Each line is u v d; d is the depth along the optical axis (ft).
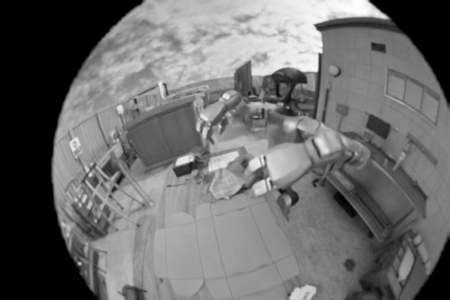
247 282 0.847
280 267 0.963
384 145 2.618
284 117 1.381
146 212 4.026
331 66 3.147
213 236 1.257
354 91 3.051
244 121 12.727
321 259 2.730
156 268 0.778
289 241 1.199
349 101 3.534
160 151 6.302
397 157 2.121
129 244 2.511
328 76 3.879
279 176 0.698
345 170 4.977
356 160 0.685
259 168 0.864
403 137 1.679
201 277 0.845
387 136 2.380
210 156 2.389
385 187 2.820
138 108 9.164
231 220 1.436
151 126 5.016
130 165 7.270
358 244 2.736
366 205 3.170
